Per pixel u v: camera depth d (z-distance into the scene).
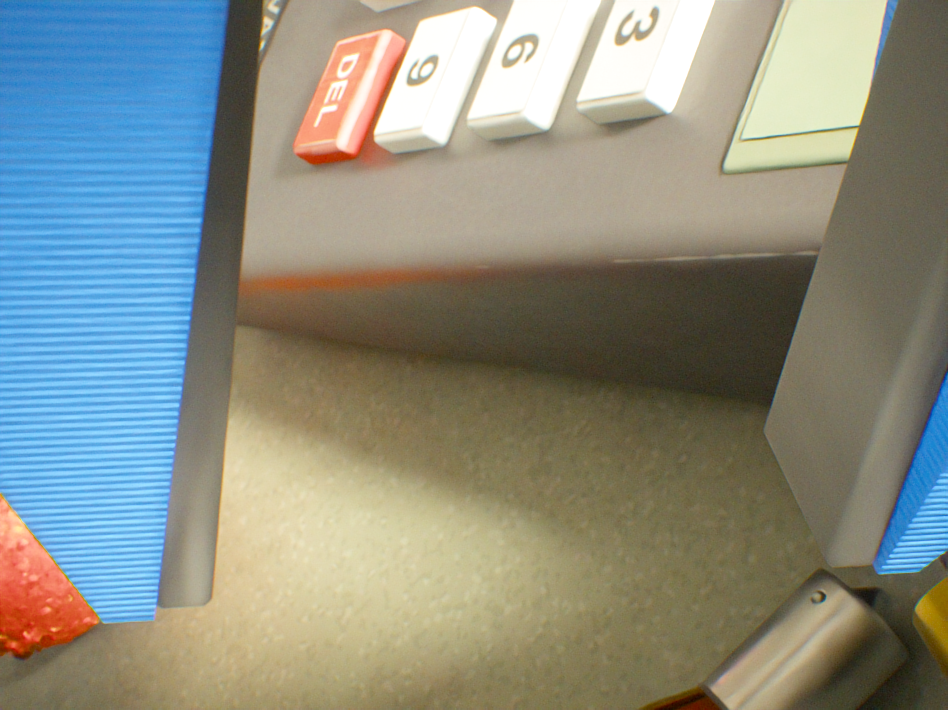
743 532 0.273
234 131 0.055
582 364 0.284
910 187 0.066
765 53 0.225
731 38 0.234
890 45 0.067
